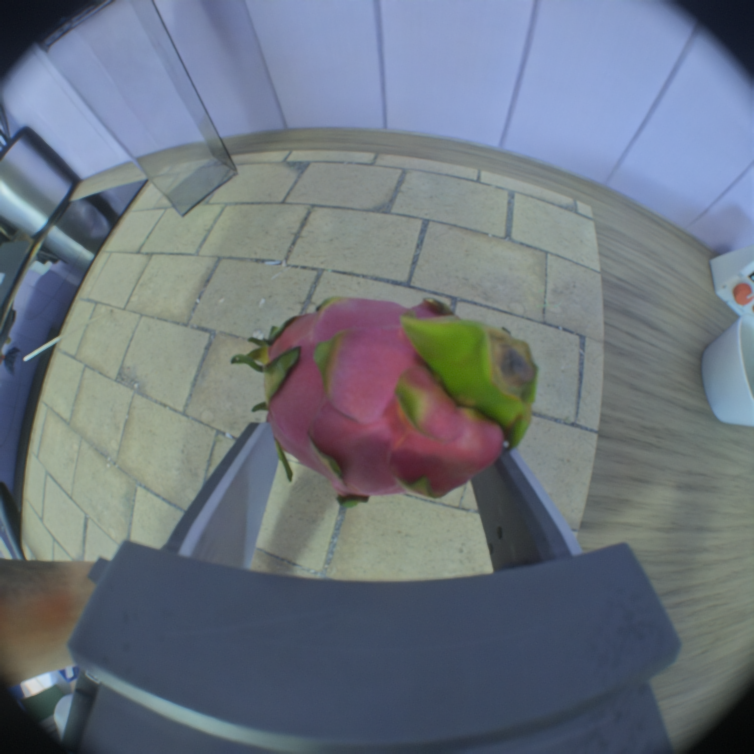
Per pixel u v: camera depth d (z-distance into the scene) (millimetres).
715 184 111
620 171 164
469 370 54
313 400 76
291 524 141
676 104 80
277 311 171
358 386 67
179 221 206
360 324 79
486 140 198
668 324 152
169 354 171
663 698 74
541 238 173
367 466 71
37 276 228
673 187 144
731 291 139
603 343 152
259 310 173
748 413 96
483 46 114
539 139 176
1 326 228
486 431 55
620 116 119
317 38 128
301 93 185
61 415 170
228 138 240
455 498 139
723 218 130
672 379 143
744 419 102
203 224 200
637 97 96
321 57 147
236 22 107
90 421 165
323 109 202
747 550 96
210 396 161
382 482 73
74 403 171
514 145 192
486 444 54
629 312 157
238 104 197
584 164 178
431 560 132
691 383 140
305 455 86
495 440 55
